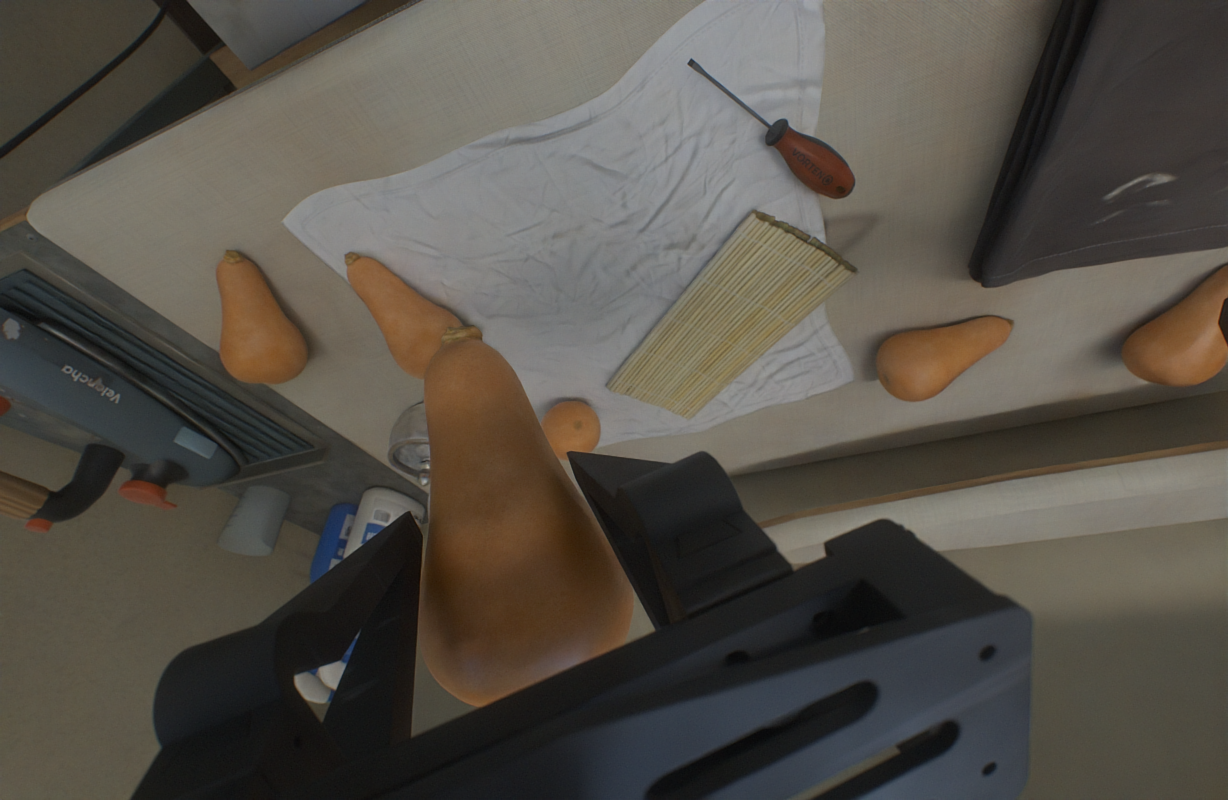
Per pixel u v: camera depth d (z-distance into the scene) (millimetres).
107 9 813
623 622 156
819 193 371
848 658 63
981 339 477
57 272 463
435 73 326
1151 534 560
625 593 158
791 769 67
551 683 78
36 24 722
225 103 357
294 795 72
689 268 448
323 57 330
